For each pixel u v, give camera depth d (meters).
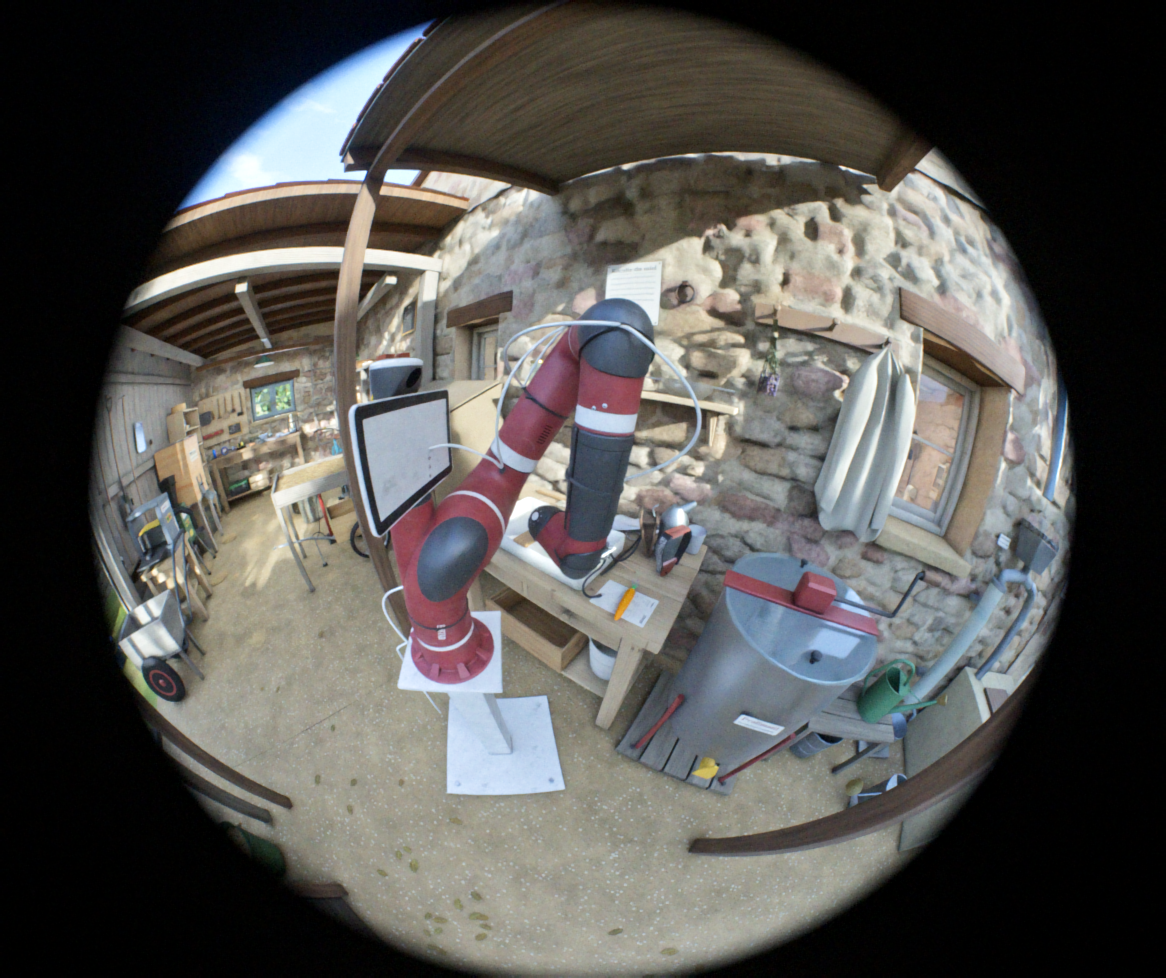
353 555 1.927
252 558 1.413
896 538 0.597
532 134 0.433
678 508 0.923
